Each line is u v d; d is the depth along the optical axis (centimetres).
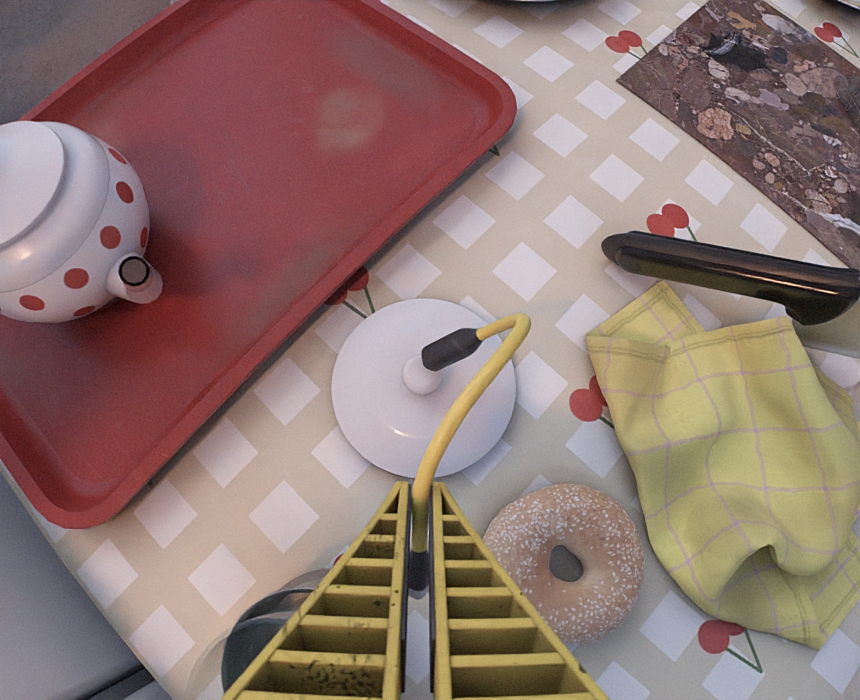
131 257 21.9
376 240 30.1
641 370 28.1
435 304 30.2
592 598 24.5
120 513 27.0
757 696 25.2
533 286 31.8
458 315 29.9
